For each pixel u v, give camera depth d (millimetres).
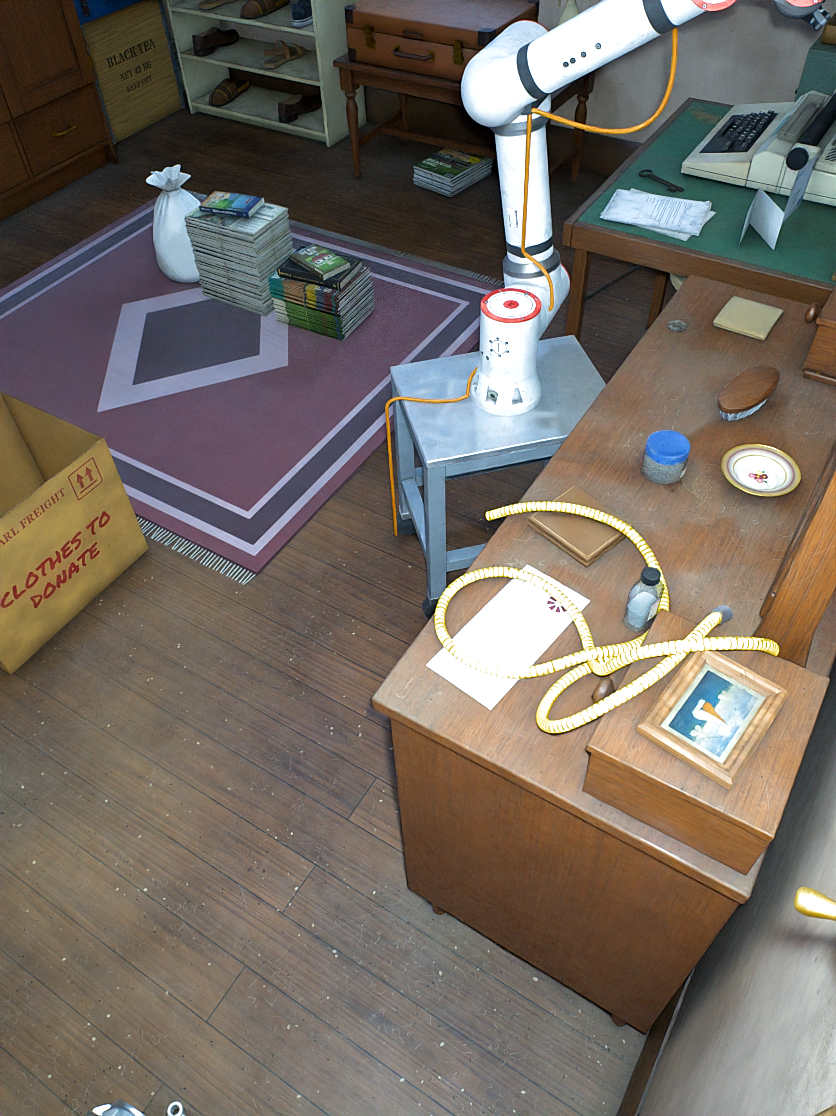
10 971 1542
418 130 3887
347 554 2190
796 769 812
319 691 1917
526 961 1524
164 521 2284
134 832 1710
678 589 1096
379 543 2212
